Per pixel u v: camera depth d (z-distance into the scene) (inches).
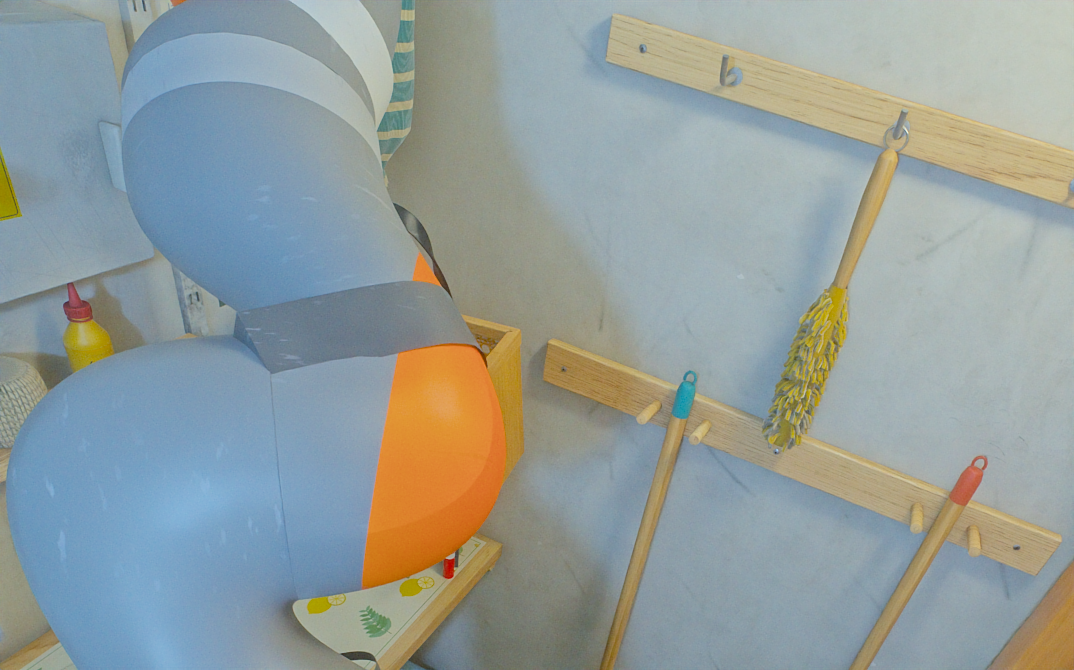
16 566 34.11
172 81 14.29
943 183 28.12
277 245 14.42
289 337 13.18
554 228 34.97
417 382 14.01
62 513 11.79
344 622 40.58
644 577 45.31
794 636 43.49
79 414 11.86
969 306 30.18
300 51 15.40
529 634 52.46
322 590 14.20
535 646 52.96
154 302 35.42
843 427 35.16
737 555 41.74
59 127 25.13
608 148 32.01
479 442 14.64
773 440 34.38
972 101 26.38
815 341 31.11
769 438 34.41
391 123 32.28
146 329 35.60
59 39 24.05
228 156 14.21
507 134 33.29
